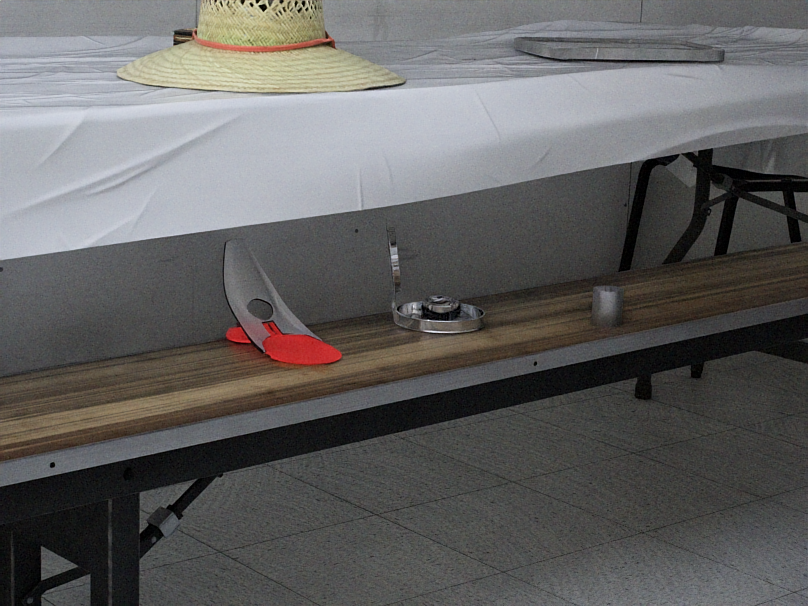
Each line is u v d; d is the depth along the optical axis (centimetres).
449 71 249.1
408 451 319.7
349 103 201.7
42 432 175.4
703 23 420.1
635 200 411.2
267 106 193.2
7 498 168.4
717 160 368.2
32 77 217.1
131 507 179.5
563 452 322.8
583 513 290.1
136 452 175.7
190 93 207.2
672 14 412.5
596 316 230.3
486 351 214.8
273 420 187.3
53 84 211.3
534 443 327.6
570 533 280.5
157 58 223.0
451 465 312.6
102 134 179.0
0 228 173.4
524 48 283.9
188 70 215.6
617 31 337.5
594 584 259.4
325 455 315.5
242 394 191.8
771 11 435.4
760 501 299.7
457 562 266.1
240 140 191.3
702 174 341.9
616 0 399.6
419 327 223.2
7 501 168.5
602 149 230.1
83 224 179.9
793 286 260.7
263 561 263.4
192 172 188.0
